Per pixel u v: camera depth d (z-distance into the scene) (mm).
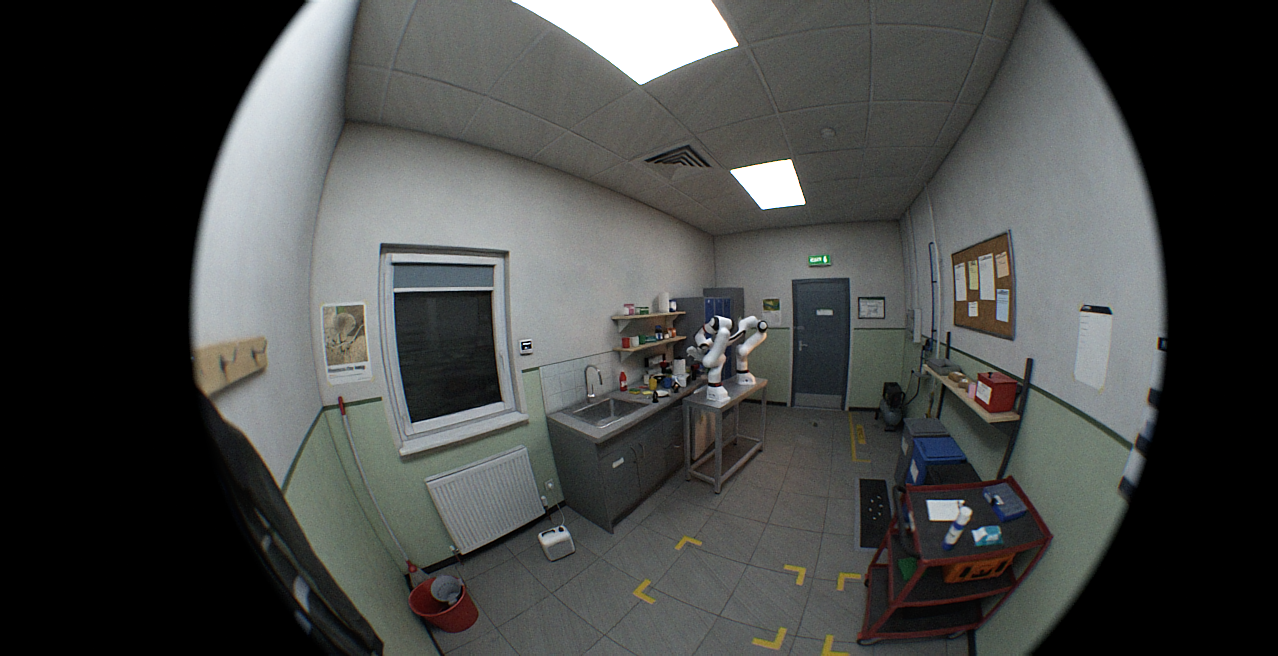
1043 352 475
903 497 843
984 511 460
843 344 3619
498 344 1632
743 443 3050
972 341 1240
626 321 2536
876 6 379
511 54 681
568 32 646
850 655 421
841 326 3624
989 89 426
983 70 352
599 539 1547
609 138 1581
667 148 1770
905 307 3059
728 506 1940
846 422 3194
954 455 1092
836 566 1086
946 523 537
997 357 898
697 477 2264
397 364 1001
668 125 1484
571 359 2113
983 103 537
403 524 756
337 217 590
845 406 3586
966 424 1168
